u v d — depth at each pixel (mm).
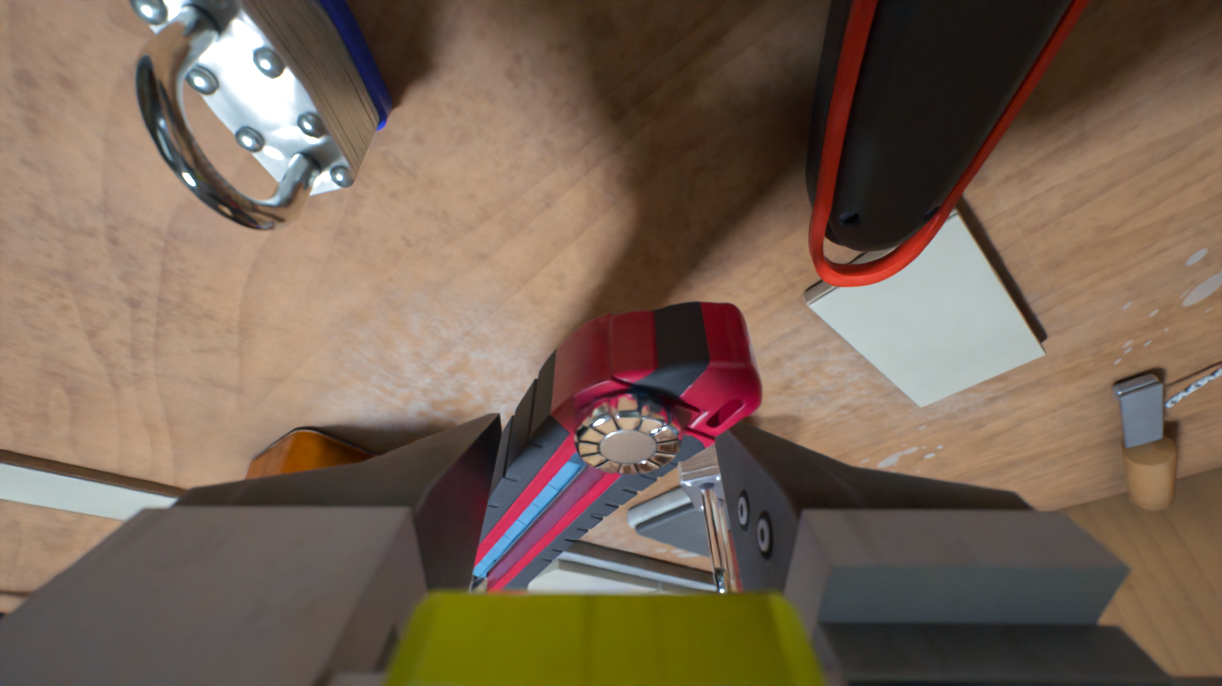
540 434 115
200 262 177
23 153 145
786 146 152
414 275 186
